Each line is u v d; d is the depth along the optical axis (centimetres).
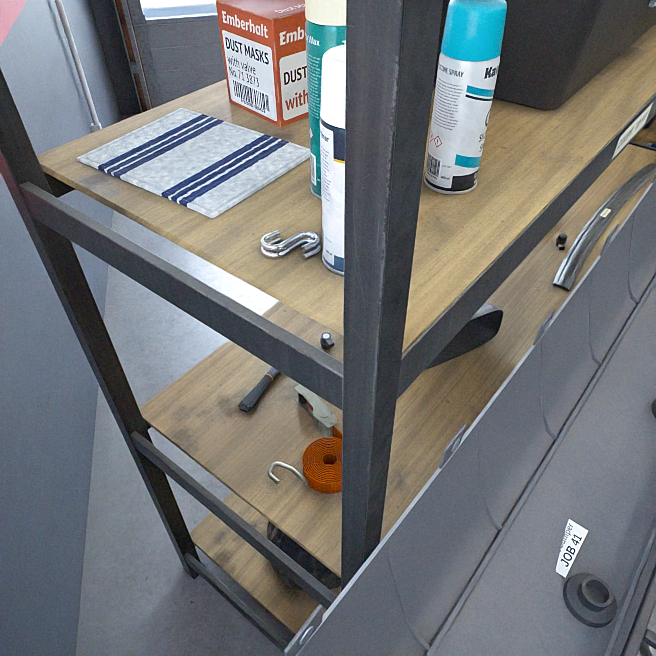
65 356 176.3
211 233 61.2
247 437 107.8
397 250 37.0
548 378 81.3
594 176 79.0
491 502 73.0
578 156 73.5
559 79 79.3
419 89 30.3
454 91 58.6
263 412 112.1
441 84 59.4
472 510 69.1
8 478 123.0
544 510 76.4
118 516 171.1
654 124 207.3
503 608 67.1
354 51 28.8
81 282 85.7
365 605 52.6
